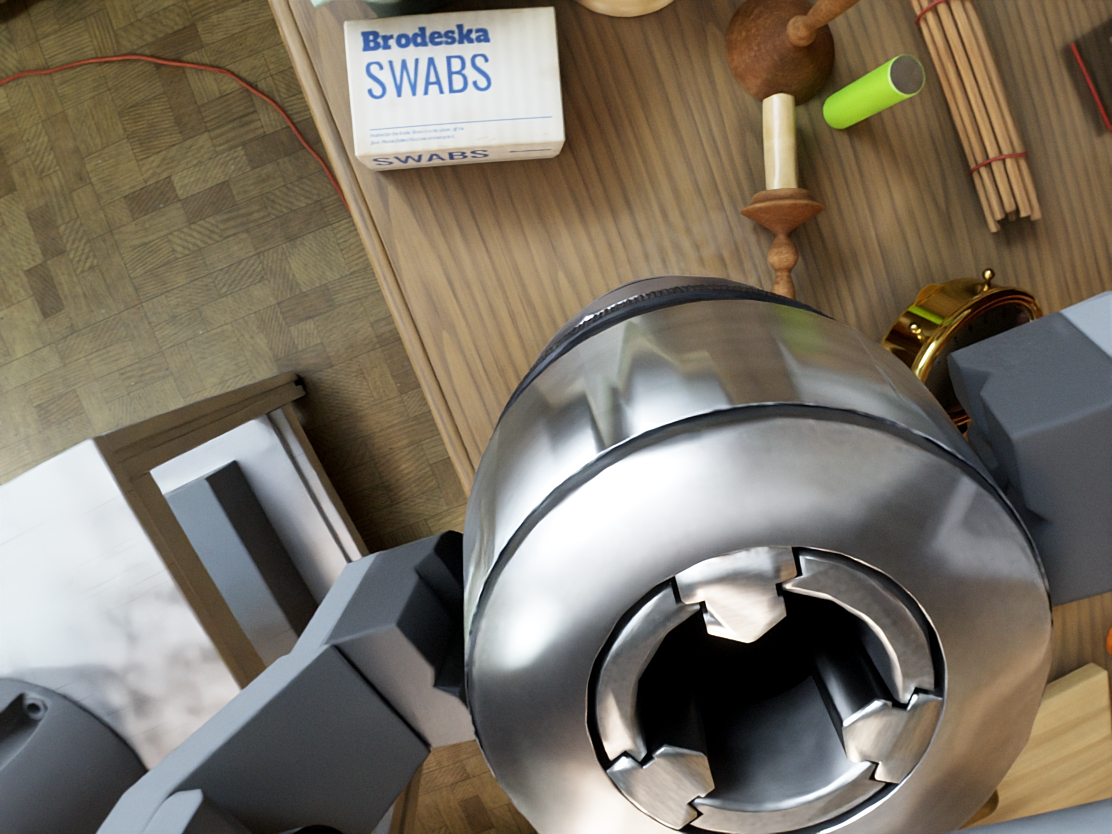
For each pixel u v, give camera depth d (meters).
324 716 0.067
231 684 0.512
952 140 0.357
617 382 0.056
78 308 0.965
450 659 0.073
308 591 0.907
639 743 0.051
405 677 0.069
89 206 0.942
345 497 1.048
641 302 0.076
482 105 0.295
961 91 0.333
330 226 0.980
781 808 0.052
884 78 0.288
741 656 0.080
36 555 0.482
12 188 0.926
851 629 0.058
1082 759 0.415
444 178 0.339
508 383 0.359
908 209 0.362
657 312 0.066
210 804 0.054
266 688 0.066
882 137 0.354
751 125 0.347
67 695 0.503
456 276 0.348
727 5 0.336
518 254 0.349
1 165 0.919
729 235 0.356
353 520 1.056
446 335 0.352
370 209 0.339
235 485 0.842
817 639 0.059
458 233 0.344
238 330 0.993
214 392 1.004
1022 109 0.357
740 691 0.074
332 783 0.067
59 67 0.899
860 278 0.366
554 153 0.325
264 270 0.982
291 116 0.948
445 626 0.072
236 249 0.973
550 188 0.344
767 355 0.053
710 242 0.356
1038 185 0.366
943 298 0.335
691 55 0.339
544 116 0.298
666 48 0.337
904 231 0.364
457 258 0.346
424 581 0.074
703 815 0.052
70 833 0.441
